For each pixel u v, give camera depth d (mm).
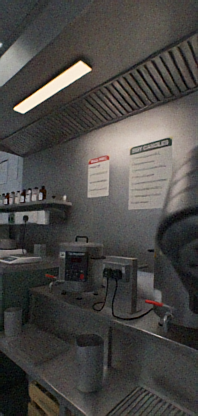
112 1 772
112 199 1589
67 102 1515
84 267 1241
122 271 1086
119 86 1297
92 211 1712
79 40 1017
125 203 1511
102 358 908
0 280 1399
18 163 2552
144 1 843
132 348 975
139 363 947
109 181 1618
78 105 1533
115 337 1040
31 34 1048
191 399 801
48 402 1075
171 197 174
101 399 835
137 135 1482
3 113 1682
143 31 963
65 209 1916
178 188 173
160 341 861
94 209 1699
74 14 836
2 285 1385
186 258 169
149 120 1428
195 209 147
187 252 163
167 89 1253
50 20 945
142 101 1390
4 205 2221
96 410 784
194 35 960
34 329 1402
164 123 1356
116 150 1594
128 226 1482
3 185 2772
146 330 914
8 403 1264
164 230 174
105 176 1646
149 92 1297
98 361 887
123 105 1453
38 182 2239
